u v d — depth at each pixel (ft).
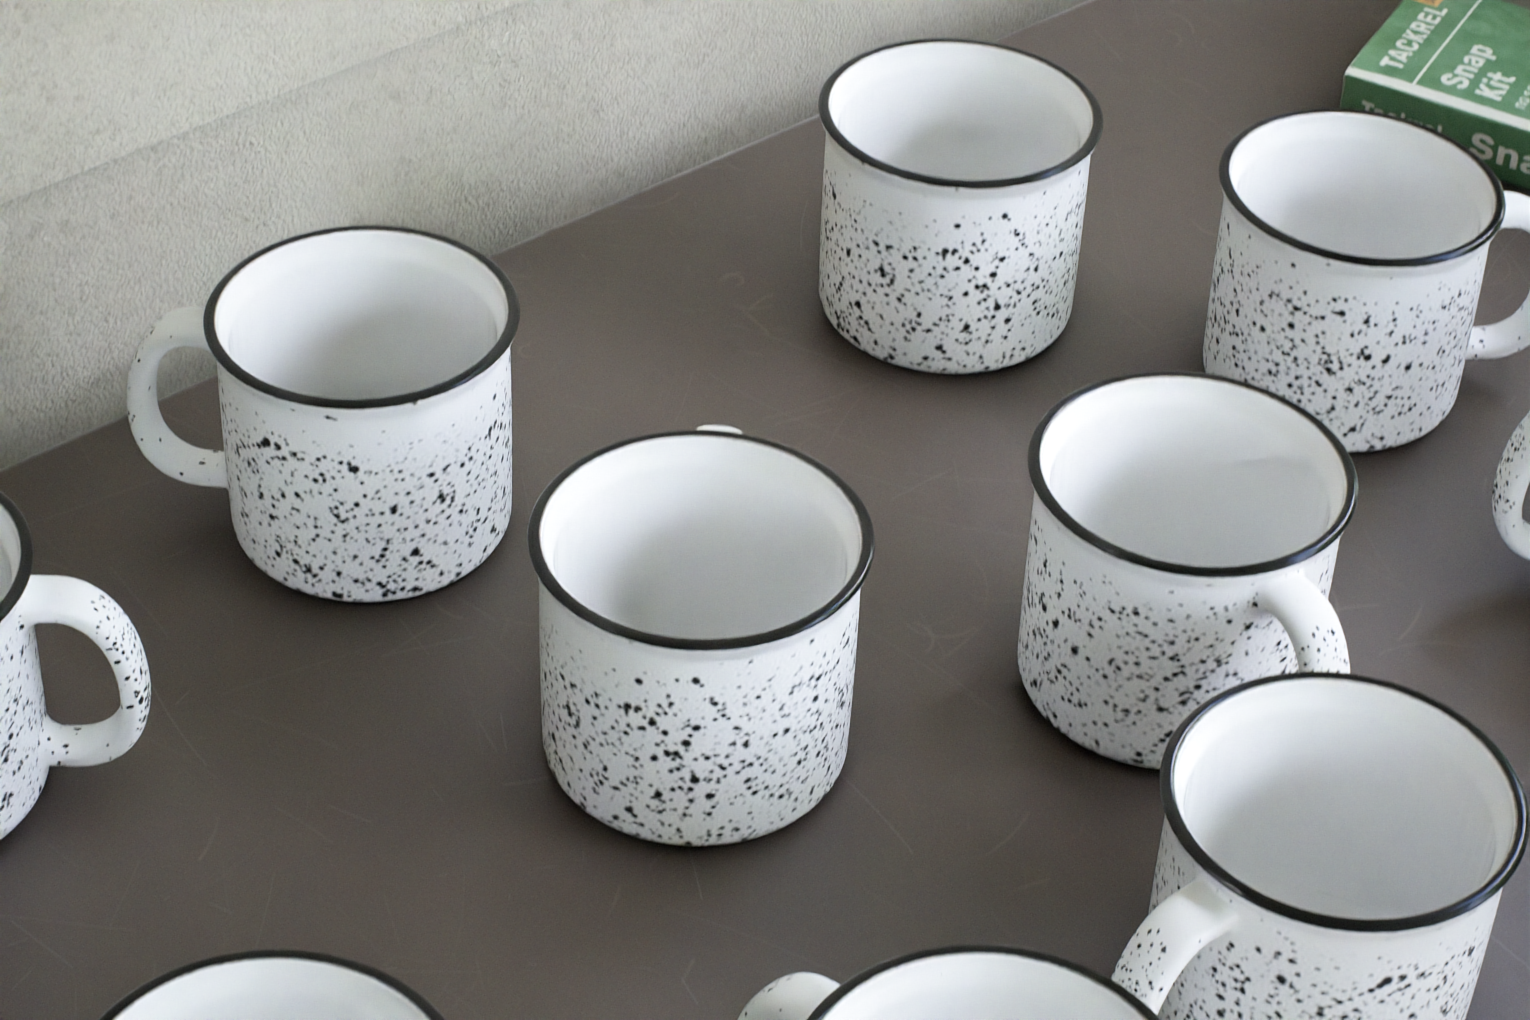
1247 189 3.289
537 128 3.718
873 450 3.234
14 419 3.388
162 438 3.072
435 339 3.115
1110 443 2.934
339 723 2.882
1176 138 3.738
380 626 2.991
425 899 2.710
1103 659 2.797
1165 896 2.513
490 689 2.926
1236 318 3.226
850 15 3.994
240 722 2.878
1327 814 2.667
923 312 3.279
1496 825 2.492
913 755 2.875
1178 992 2.525
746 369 3.337
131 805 2.786
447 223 3.692
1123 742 2.843
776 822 2.765
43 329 3.358
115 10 3.203
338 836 2.766
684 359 3.348
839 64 4.024
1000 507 3.167
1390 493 3.207
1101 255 3.533
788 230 3.550
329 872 2.731
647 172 3.879
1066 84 3.343
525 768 2.844
